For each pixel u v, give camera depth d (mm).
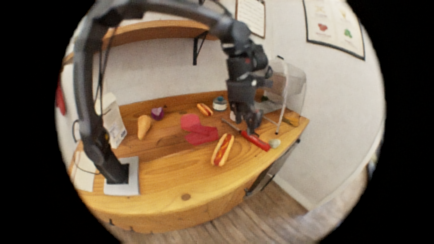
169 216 160
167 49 438
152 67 436
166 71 487
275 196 784
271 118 580
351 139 281
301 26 475
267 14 615
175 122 479
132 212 90
